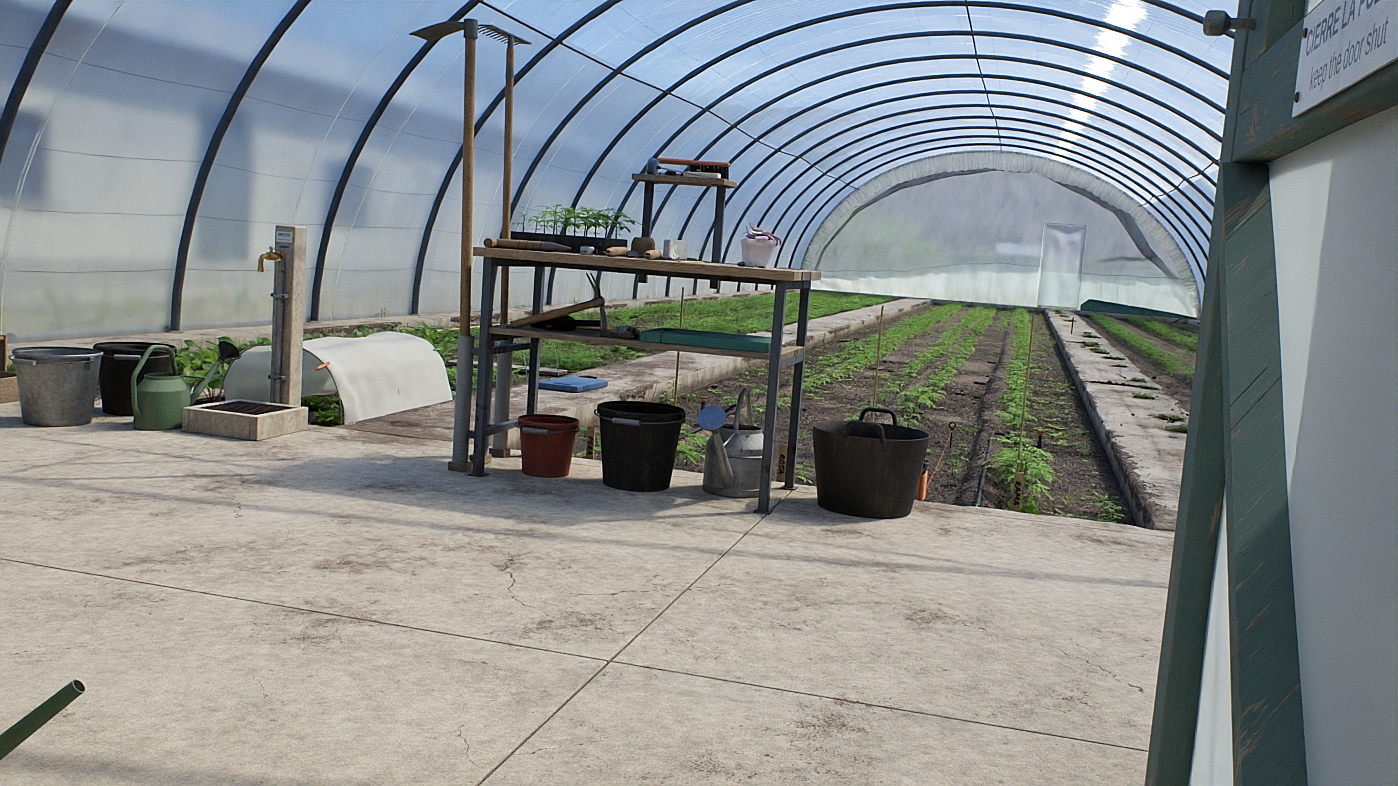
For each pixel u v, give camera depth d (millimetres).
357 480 3786
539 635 2443
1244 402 896
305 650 2262
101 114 6650
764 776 1863
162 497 3377
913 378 9567
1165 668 1143
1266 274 968
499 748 1894
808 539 3439
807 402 7520
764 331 12280
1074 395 9181
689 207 18109
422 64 9081
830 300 22875
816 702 2187
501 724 1987
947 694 2277
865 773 1900
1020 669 2450
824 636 2571
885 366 10458
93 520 3078
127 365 4594
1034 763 1987
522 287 13177
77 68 6308
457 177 10872
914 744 2029
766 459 3724
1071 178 27344
